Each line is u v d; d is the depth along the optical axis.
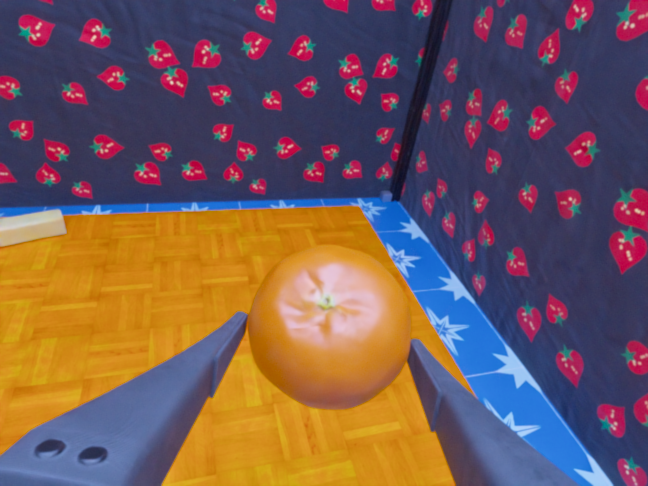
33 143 0.673
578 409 0.503
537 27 0.529
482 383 0.554
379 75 0.755
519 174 0.574
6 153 0.671
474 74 0.651
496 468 0.090
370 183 0.887
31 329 0.529
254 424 0.467
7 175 0.691
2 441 0.418
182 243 0.703
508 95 0.585
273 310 0.153
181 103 0.696
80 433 0.079
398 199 0.906
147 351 0.525
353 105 0.776
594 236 0.471
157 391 0.099
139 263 0.651
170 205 0.791
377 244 0.771
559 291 0.521
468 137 0.674
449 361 0.574
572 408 0.511
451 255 0.738
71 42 0.607
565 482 0.088
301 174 0.832
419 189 0.829
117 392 0.096
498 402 0.533
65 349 0.512
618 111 0.435
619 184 0.439
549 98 0.518
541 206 0.541
